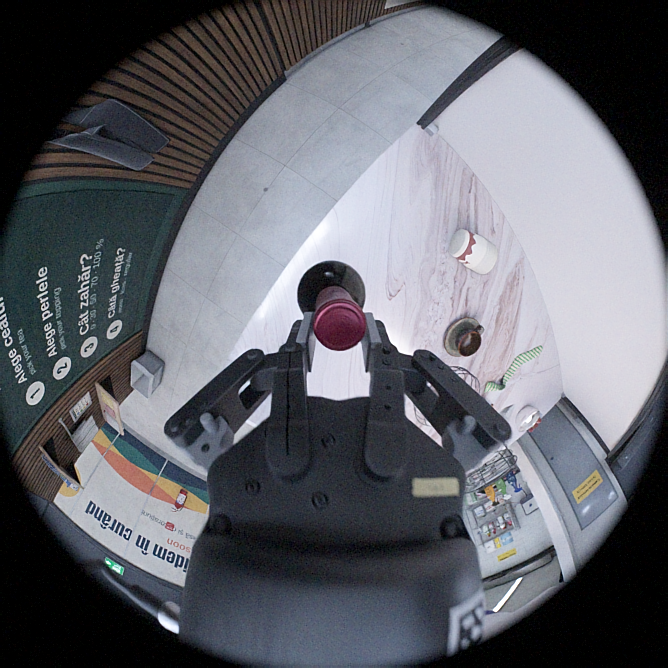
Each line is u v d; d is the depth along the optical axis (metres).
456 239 0.486
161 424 2.453
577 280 0.324
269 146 1.048
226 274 1.471
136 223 0.807
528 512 1.521
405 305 0.624
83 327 0.732
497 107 0.158
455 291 0.597
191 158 0.832
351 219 0.516
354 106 0.897
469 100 0.192
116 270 0.856
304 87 0.811
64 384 0.624
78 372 0.773
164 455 2.878
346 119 0.954
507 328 0.650
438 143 0.393
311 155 1.091
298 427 0.056
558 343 0.653
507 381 0.764
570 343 0.538
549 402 0.888
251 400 0.097
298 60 0.604
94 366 0.964
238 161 1.086
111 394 1.136
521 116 0.132
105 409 1.145
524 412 0.832
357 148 1.062
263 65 0.514
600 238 0.162
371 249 0.552
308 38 0.409
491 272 0.560
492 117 0.193
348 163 1.116
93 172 0.308
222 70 0.387
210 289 1.523
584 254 0.243
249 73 0.523
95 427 1.034
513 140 0.205
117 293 0.972
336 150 1.073
